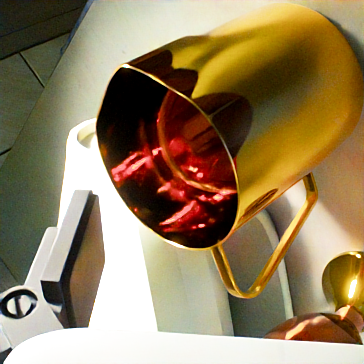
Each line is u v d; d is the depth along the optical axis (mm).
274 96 202
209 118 184
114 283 294
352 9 235
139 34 328
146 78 235
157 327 301
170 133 264
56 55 829
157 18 313
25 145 484
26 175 509
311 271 324
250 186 194
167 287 298
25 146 485
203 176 265
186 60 203
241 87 196
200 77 194
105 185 282
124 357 109
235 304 387
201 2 287
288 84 208
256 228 338
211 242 220
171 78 193
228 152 185
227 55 206
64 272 145
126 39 338
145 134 253
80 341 113
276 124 201
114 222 286
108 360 109
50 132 446
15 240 597
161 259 293
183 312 306
